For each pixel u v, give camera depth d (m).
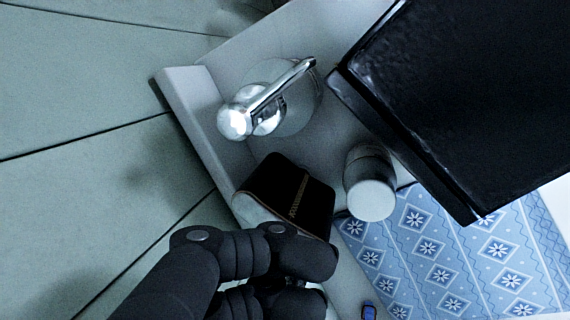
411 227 0.326
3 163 0.149
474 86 0.139
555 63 0.128
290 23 0.282
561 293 0.308
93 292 0.164
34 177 0.158
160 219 0.224
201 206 0.272
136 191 0.213
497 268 0.316
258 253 0.113
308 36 0.283
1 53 0.167
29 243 0.147
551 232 0.292
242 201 0.227
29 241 0.147
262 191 0.238
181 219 0.246
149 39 0.288
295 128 0.237
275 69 0.219
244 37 0.299
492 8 0.126
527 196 0.278
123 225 0.195
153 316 0.067
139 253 0.198
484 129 0.145
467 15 0.129
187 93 0.269
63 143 0.182
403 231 0.329
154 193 0.228
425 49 0.138
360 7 0.262
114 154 0.207
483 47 0.132
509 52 0.130
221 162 0.281
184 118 0.268
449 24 0.132
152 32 0.297
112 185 0.197
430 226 0.319
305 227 0.231
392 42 0.141
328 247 0.117
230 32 0.494
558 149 0.141
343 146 0.318
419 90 0.146
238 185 0.295
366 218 0.235
